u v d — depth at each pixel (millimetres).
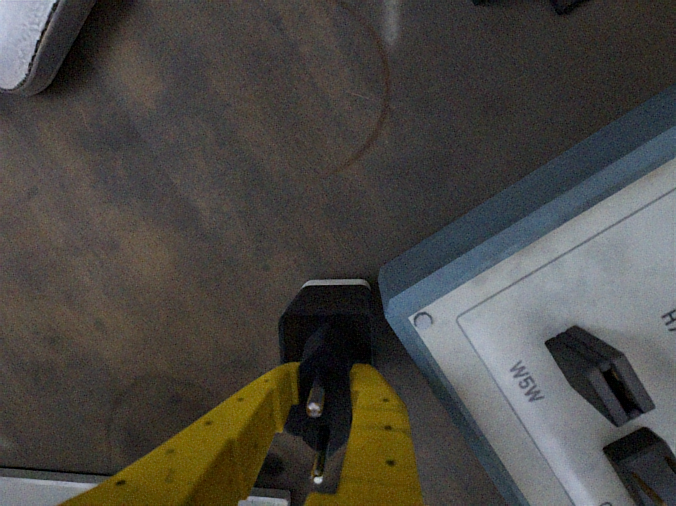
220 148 172
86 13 163
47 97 174
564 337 103
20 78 158
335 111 166
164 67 168
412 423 184
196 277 181
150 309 185
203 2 164
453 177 167
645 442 103
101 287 185
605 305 104
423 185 168
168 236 179
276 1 162
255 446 91
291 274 178
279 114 168
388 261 174
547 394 108
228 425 85
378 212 171
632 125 127
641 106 145
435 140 165
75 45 170
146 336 187
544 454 111
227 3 163
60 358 191
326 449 100
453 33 159
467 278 106
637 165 100
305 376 106
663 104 128
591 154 125
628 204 100
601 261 102
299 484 192
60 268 185
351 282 162
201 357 186
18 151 178
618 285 103
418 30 160
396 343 179
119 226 180
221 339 184
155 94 170
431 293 107
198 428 84
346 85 165
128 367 190
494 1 156
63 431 197
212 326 184
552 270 103
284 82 166
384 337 179
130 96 171
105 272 183
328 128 167
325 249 175
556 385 108
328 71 164
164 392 190
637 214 100
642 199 99
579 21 155
